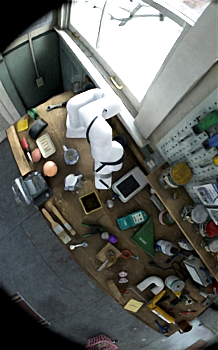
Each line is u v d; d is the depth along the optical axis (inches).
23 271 49.70
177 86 17.18
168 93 19.04
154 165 31.84
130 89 29.01
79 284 57.30
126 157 38.10
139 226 35.90
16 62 32.71
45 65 45.01
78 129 32.96
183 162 24.78
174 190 28.29
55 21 28.72
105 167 28.24
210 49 10.97
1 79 31.38
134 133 30.33
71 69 42.89
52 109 34.74
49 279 53.36
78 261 30.28
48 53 40.51
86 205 32.96
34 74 44.81
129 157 38.31
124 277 32.38
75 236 30.86
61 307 50.83
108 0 16.19
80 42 31.10
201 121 15.96
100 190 34.97
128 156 38.28
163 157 30.61
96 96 26.34
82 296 56.04
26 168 30.04
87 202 33.49
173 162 27.04
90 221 33.03
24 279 48.63
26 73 41.06
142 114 26.49
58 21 28.22
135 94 29.09
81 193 33.62
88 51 31.16
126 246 34.14
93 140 20.55
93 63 30.84
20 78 40.71
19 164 29.58
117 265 32.61
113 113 22.75
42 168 31.85
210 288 36.53
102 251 31.13
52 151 33.07
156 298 31.88
